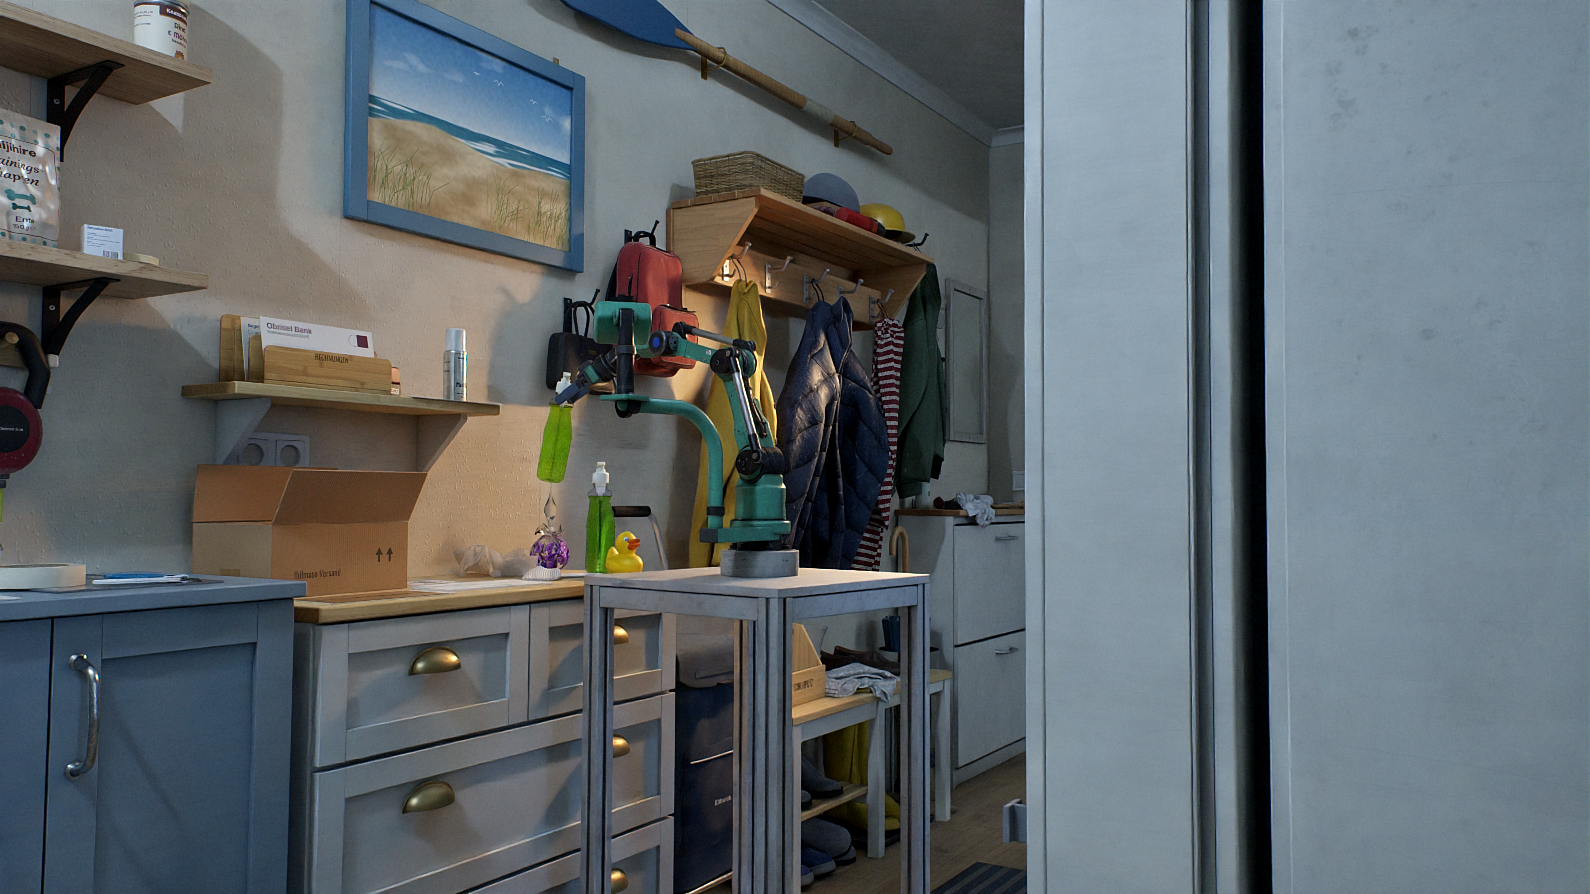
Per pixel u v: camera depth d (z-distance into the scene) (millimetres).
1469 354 758
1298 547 807
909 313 3884
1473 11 765
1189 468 848
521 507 2584
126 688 1468
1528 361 742
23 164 1636
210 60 1993
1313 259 809
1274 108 851
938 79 4254
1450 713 757
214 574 1872
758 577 2080
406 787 1835
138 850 1478
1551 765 728
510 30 2582
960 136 4645
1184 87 858
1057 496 897
